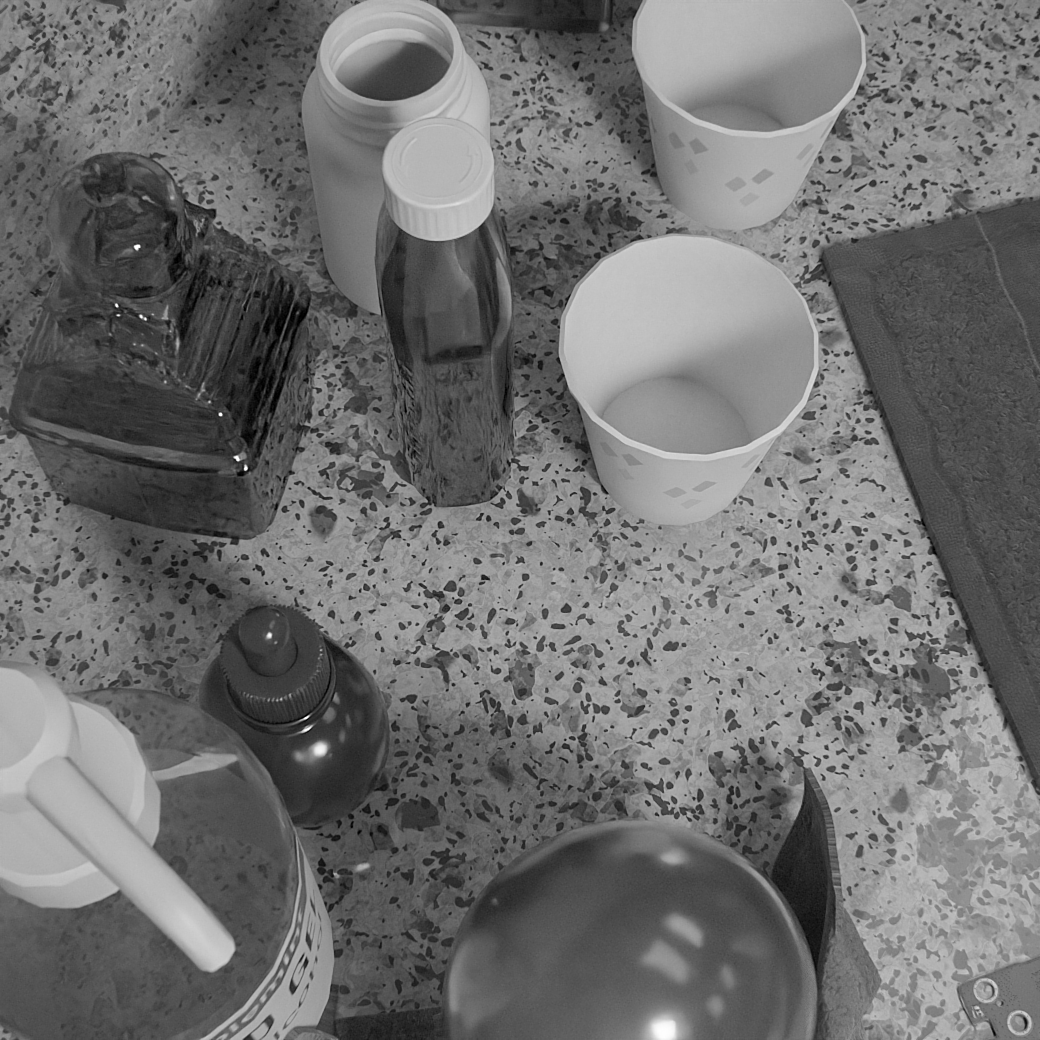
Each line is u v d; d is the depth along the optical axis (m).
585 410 0.426
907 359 0.493
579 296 0.440
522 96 0.536
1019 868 0.437
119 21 0.477
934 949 0.428
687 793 0.445
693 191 0.500
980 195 0.522
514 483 0.481
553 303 0.505
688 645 0.461
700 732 0.452
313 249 0.512
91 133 0.492
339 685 0.401
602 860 0.352
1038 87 0.540
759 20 0.503
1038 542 0.470
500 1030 0.341
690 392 0.488
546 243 0.513
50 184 0.486
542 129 0.531
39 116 0.465
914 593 0.468
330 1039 0.392
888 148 0.529
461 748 0.449
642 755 0.449
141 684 0.456
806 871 0.429
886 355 0.493
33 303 0.504
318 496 0.479
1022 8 0.553
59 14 0.450
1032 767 0.445
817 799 0.417
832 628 0.464
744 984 0.341
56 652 0.459
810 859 0.429
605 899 0.343
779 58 0.510
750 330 0.462
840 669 0.459
